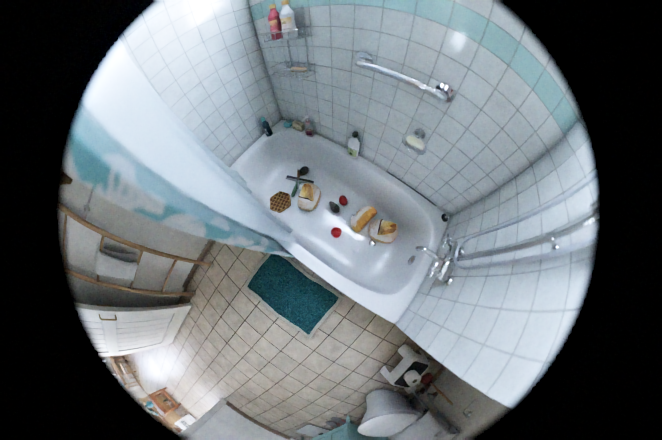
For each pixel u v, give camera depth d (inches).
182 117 18.91
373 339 36.55
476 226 19.75
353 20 10.47
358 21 10.38
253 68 24.71
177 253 34.09
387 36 10.94
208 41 11.08
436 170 25.88
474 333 8.19
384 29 10.09
